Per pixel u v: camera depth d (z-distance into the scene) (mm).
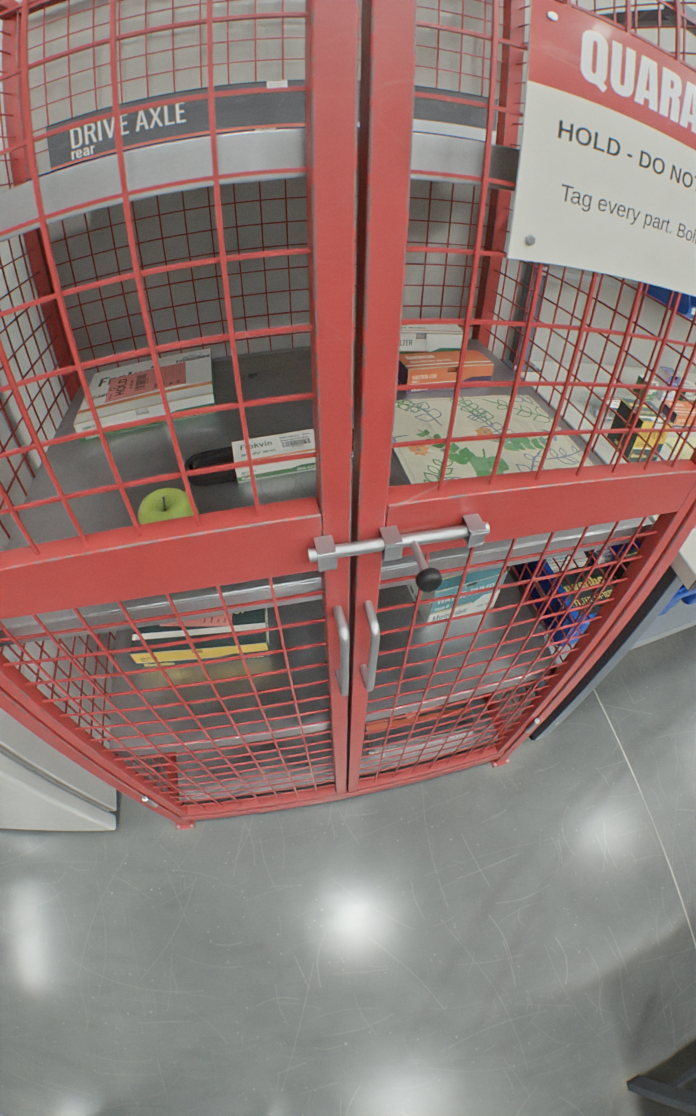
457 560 532
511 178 229
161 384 270
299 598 519
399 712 855
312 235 216
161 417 291
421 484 405
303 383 811
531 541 548
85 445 692
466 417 738
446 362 776
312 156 179
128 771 766
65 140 396
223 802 1043
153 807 946
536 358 1137
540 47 131
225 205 715
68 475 637
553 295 995
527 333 295
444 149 211
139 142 442
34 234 589
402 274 242
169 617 451
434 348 866
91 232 673
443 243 823
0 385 843
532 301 277
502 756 1230
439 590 875
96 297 782
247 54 471
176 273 798
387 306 257
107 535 360
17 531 554
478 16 430
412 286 934
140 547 357
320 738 1238
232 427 711
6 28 214
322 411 305
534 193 212
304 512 379
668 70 125
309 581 503
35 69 348
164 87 487
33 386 878
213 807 1075
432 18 439
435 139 205
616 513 468
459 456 661
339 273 235
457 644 932
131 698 832
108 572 369
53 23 274
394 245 227
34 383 874
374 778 1145
